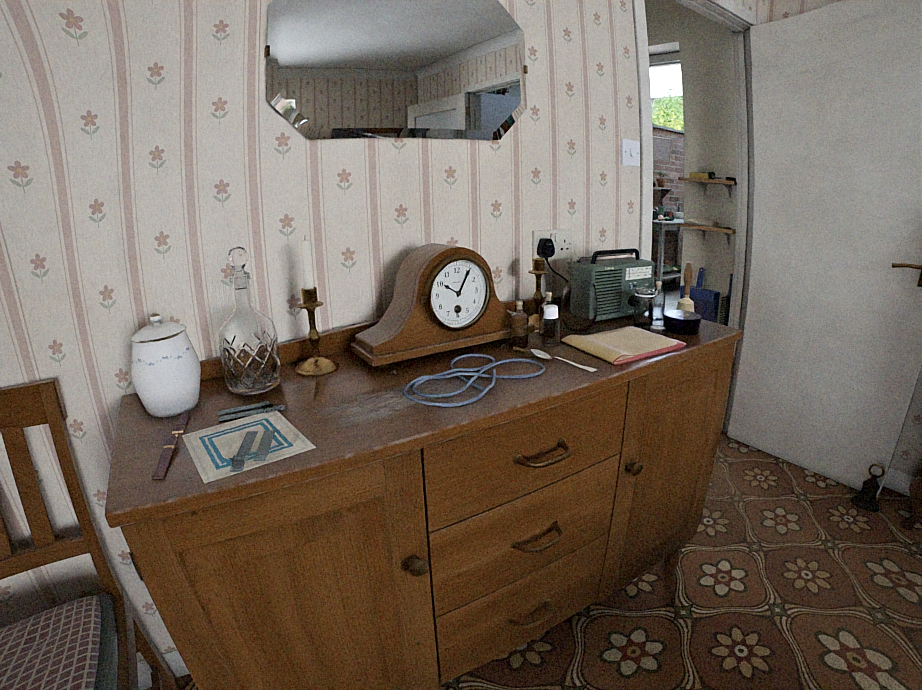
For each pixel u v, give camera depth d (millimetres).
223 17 795
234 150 897
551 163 1317
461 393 870
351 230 1078
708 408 1220
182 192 864
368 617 787
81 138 723
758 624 1185
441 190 1167
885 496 1657
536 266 1228
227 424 758
